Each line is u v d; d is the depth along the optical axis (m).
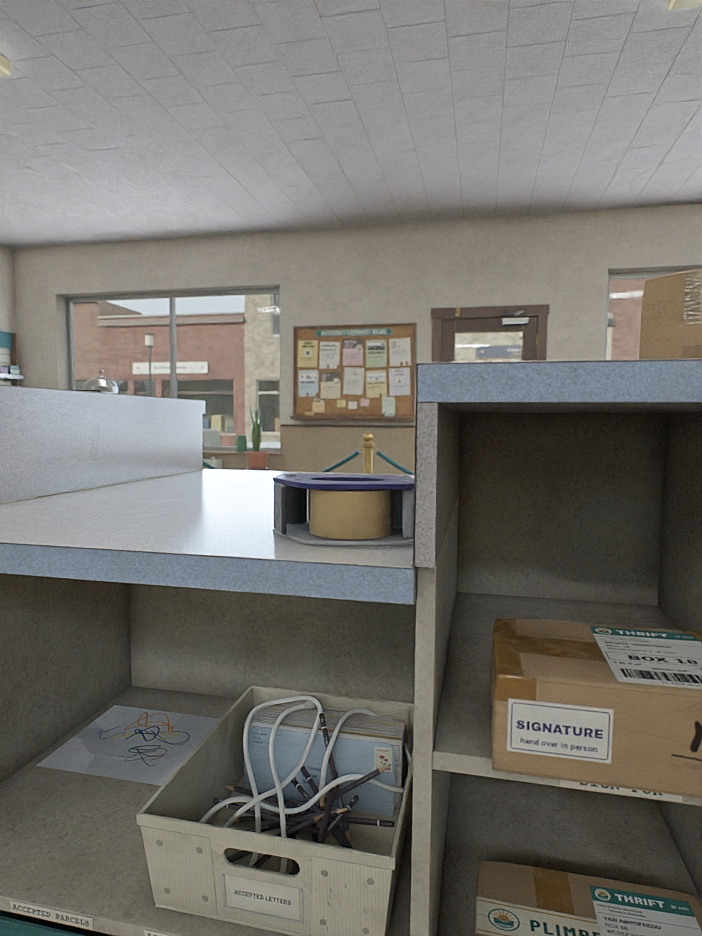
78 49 3.164
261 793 0.809
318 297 6.139
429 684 0.547
